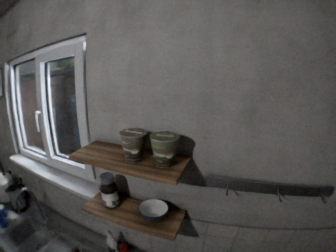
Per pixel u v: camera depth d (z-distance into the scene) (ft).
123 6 2.145
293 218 2.240
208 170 2.468
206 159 2.432
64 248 3.187
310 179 2.011
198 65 2.115
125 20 2.204
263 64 1.862
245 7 1.705
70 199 3.743
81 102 2.922
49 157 3.714
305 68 1.685
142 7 2.079
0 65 3.581
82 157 2.354
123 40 2.303
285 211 2.258
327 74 1.586
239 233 2.587
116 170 2.155
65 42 2.782
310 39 1.542
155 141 2.056
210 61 2.056
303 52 1.634
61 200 3.926
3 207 3.600
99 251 3.300
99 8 2.252
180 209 2.799
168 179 1.958
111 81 2.541
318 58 1.577
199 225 2.771
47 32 2.683
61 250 3.109
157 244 3.245
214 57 2.026
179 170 2.133
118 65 2.435
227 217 2.595
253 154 2.207
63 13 2.461
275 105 1.951
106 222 3.532
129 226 2.420
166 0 1.961
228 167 2.365
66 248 3.202
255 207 2.400
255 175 2.273
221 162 2.377
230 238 2.670
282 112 1.943
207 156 2.415
